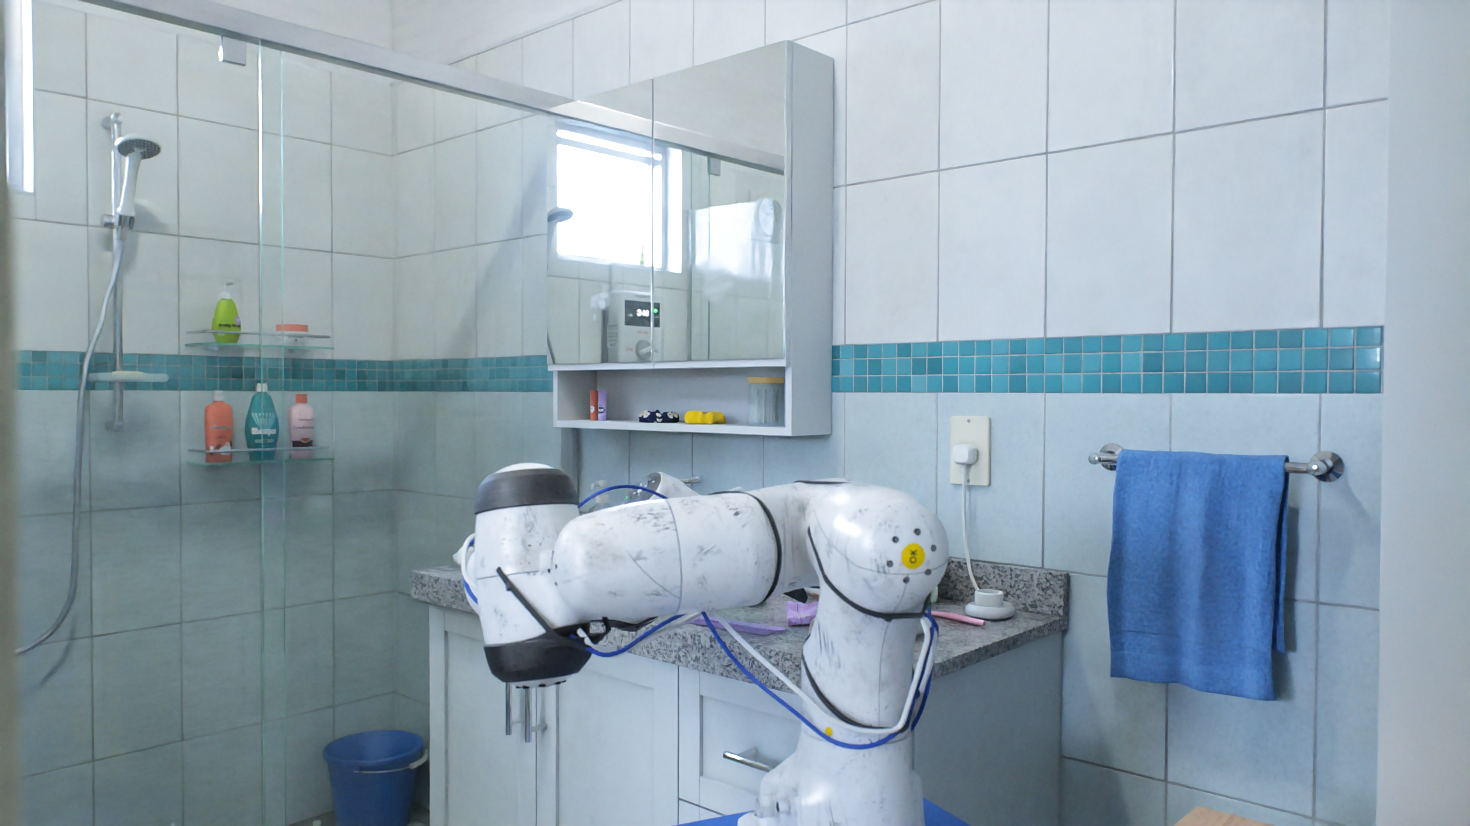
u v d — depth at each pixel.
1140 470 1.531
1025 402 1.736
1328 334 1.435
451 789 2.082
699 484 2.245
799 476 2.060
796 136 1.909
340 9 2.956
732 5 2.163
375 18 3.036
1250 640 1.434
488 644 0.999
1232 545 1.449
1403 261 1.012
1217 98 1.527
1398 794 1.021
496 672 0.992
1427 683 1.003
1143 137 1.602
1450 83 0.985
